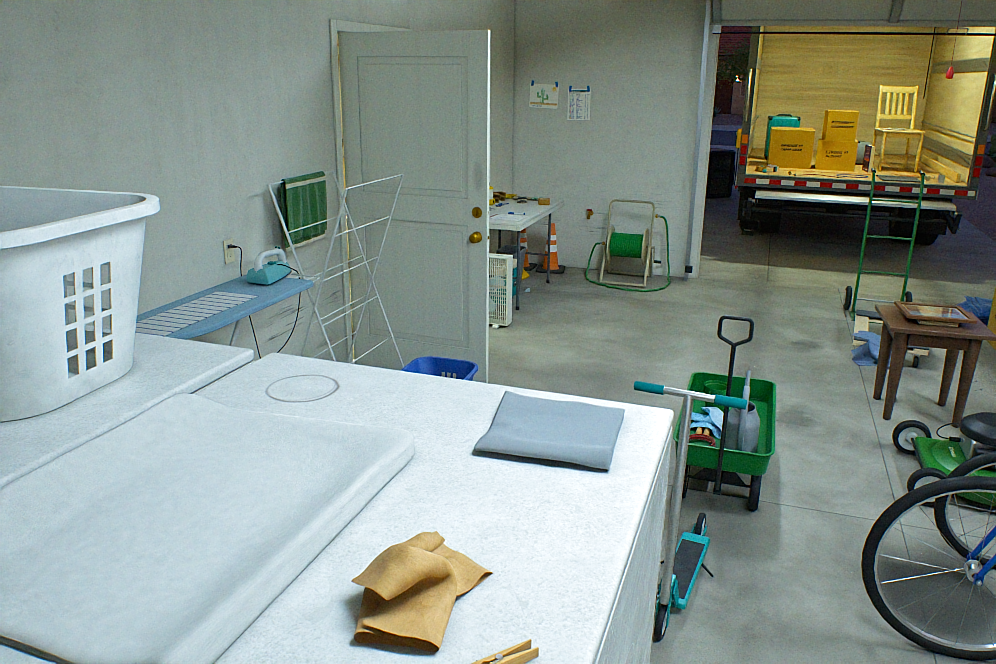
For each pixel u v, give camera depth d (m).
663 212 7.164
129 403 1.108
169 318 3.027
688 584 2.758
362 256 4.374
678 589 2.730
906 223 8.495
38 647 0.622
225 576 0.715
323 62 4.217
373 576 0.672
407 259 4.564
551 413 1.064
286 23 3.862
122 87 2.934
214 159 3.479
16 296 0.977
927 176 7.760
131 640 0.635
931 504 3.387
